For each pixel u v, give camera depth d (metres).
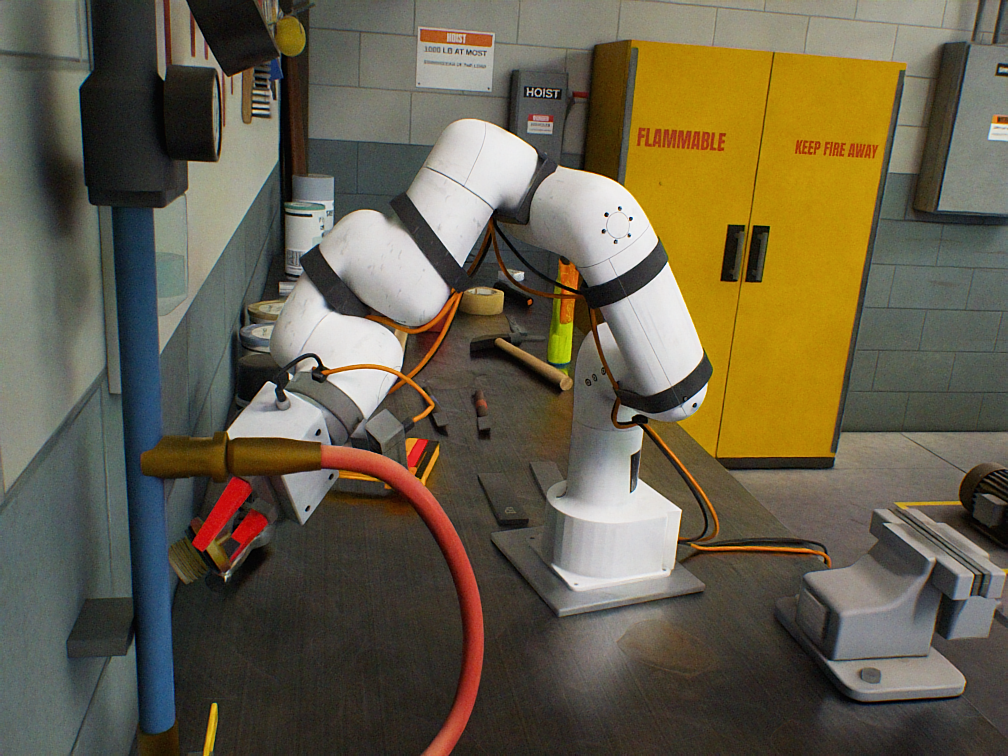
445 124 3.653
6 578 0.444
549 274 3.914
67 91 0.541
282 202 3.464
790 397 3.777
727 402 3.731
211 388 1.271
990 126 3.910
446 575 1.040
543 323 2.249
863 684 0.867
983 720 0.850
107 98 0.468
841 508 3.536
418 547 1.099
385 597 0.986
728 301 3.600
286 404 0.764
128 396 0.529
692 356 0.887
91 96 0.471
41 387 0.496
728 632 0.965
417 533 1.134
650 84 3.295
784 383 3.753
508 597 1.003
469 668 0.647
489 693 0.839
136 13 0.469
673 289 0.857
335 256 0.836
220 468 0.545
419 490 0.584
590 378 0.992
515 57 3.626
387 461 0.576
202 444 0.549
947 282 4.275
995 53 3.817
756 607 1.018
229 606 0.949
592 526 1.007
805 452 3.868
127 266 0.507
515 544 1.103
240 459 0.550
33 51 0.477
